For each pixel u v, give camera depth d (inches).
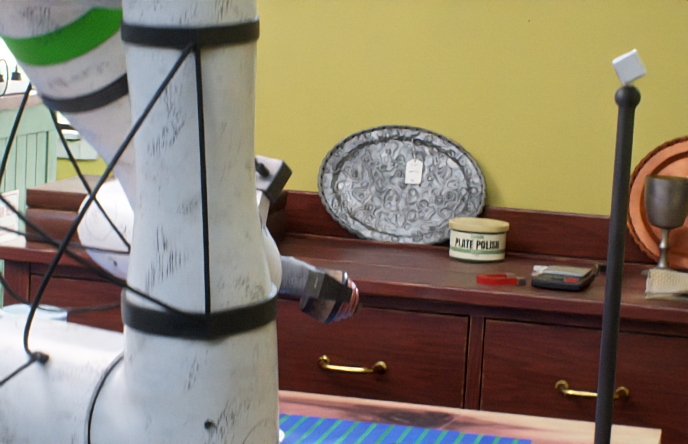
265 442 58.72
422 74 127.41
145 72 55.84
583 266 120.96
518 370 110.63
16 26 60.50
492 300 109.48
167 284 56.80
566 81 125.05
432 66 127.18
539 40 125.18
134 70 56.23
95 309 70.31
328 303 83.77
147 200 56.99
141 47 55.71
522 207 126.76
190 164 56.15
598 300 108.08
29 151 224.04
